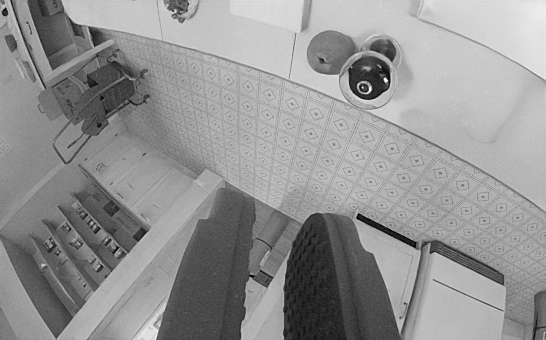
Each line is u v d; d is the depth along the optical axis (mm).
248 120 1637
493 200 994
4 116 1496
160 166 2637
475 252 1274
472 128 253
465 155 280
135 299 1754
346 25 264
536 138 199
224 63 1400
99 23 516
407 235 1545
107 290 1582
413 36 229
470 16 168
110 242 2485
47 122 2009
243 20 330
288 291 76
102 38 1912
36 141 1953
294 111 1380
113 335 1594
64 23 1691
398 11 220
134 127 2846
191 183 2520
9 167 1708
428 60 237
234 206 57
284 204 2120
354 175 1459
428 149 1068
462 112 249
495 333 908
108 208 2297
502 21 149
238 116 1663
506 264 1160
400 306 1167
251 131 1698
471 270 1214
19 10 928
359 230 1490
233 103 1601
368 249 1413
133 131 2957
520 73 175
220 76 1492
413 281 1267
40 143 2010
